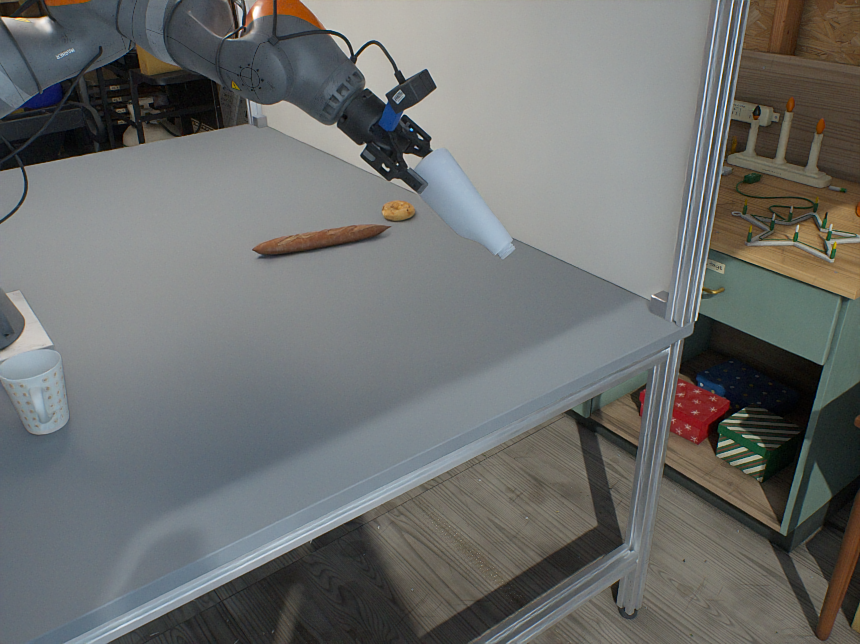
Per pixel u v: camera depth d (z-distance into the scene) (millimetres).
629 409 2424
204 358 1412
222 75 1145
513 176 1789
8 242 1905
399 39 1985
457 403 1272
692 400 2308
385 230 1916
